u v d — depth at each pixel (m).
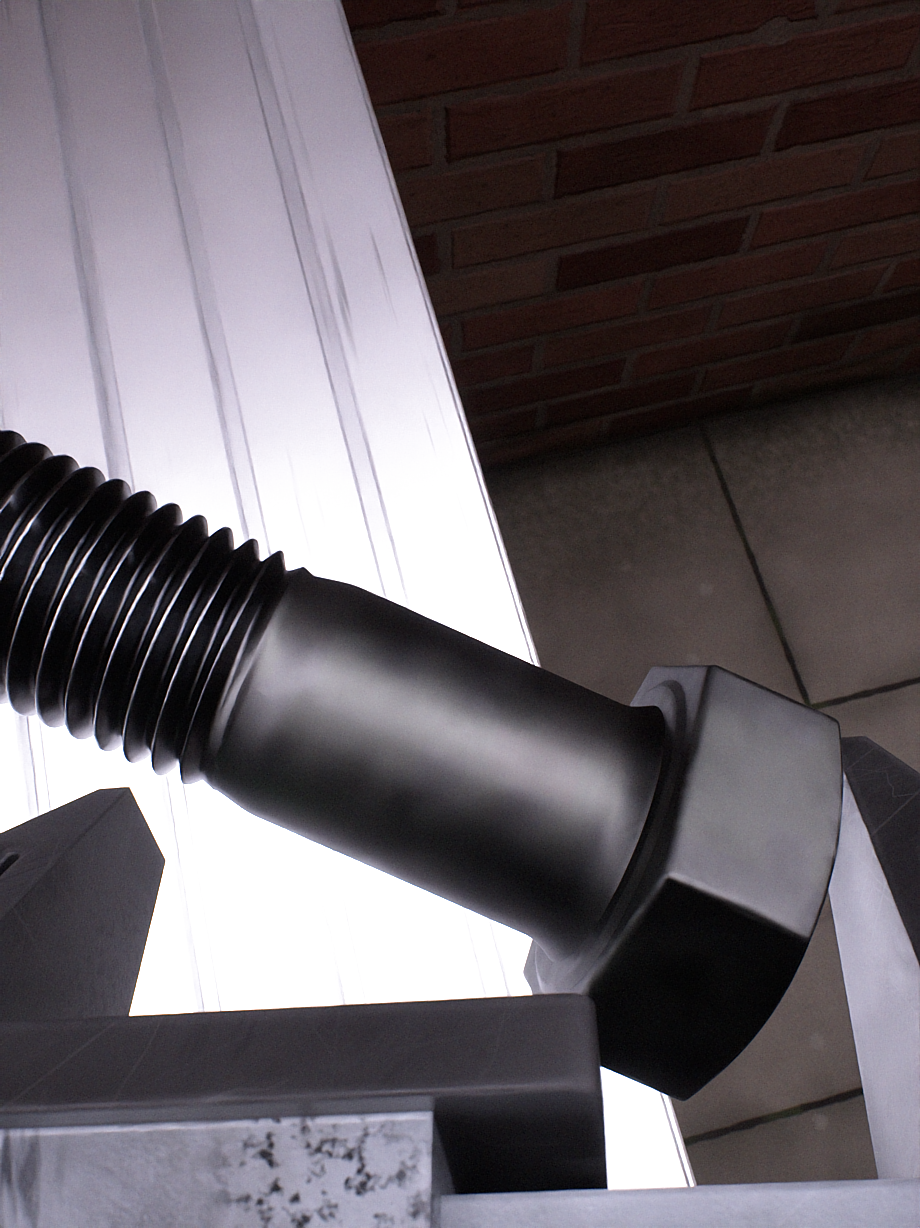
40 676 0.116
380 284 0.511
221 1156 0.072
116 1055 0.076
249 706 0.115
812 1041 1.228
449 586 0.455
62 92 0.573
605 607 1.422
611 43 0.844
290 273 0.514
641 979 0.110
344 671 0.116
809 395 1.533
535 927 0.122
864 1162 1.183
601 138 0.940
